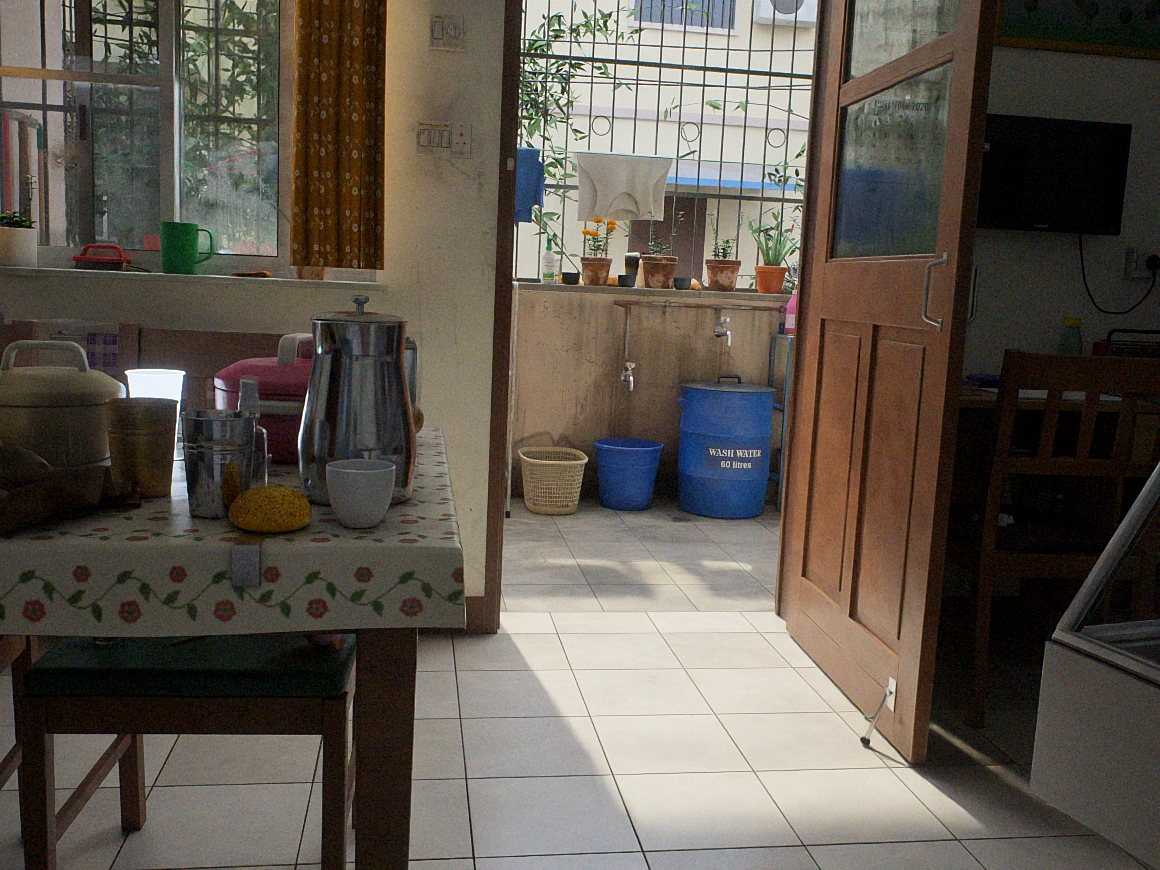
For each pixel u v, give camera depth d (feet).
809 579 9.857
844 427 9.047
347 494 3.202
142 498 3.536
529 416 16.231
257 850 6.085
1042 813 6.962
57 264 9.229
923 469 7.462
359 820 3.298
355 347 3.502
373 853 3.321
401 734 3.274
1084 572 8.341
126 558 2.953
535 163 16.359
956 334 7.130
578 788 7.010
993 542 8.201
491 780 7.066
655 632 10.247
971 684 8.290
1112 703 4.313
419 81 9.198
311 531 3.201
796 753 7.698
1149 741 4.151
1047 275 10.314
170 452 3.581
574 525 14.611
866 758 7.669
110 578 2.951
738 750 7.702
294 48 9.436
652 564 12.747
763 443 15.487
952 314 7.108
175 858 5.964
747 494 15.453
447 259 9.446
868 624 8.452
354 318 3.490
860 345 8.786
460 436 9.685
